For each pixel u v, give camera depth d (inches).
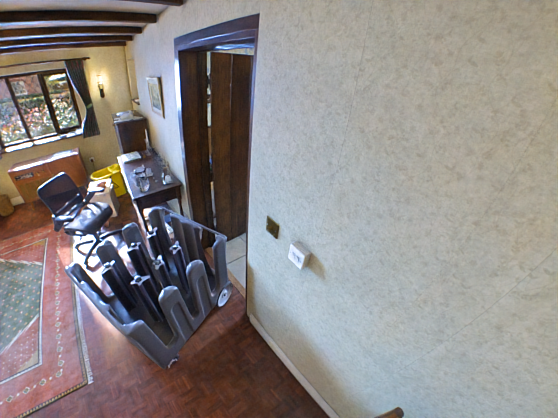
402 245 20.75
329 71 20.71
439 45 12.24
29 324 53.74
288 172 31.91
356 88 19.17
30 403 37.43
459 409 18.43
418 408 23.58
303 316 41.72
